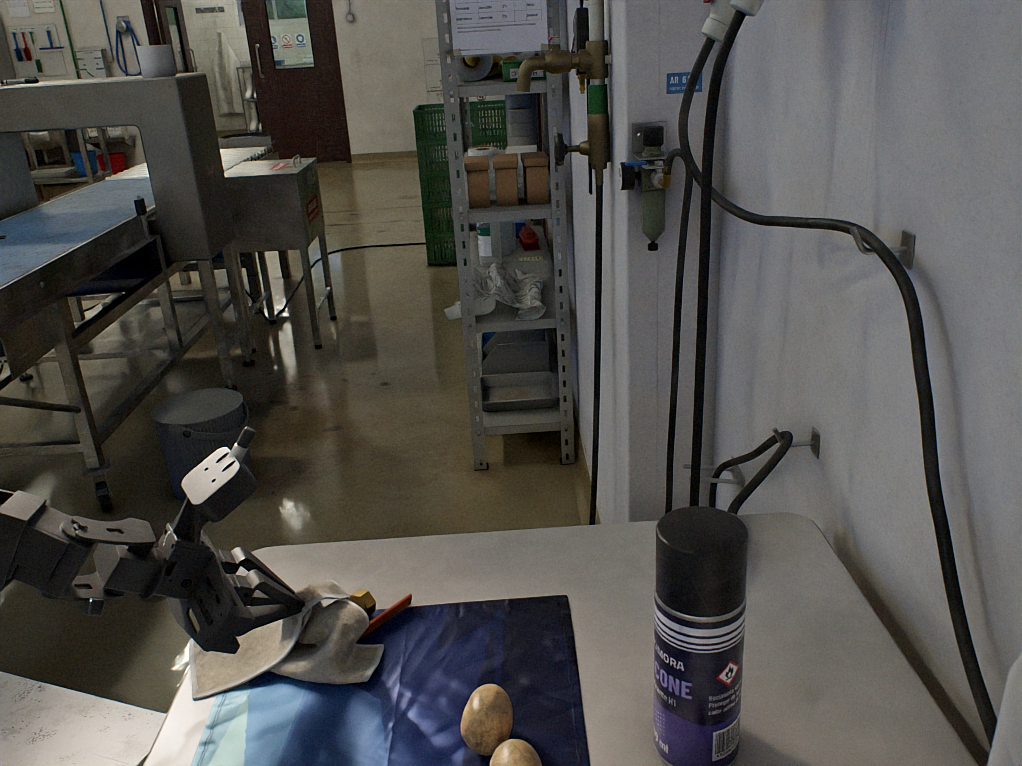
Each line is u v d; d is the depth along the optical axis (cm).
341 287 486.7
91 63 899.5
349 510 257.6
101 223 301.2
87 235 282.9
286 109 950.3
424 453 289.7
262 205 366.8
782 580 87.5
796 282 108.3
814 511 107.2
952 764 65.3
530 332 317.6
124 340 346.9
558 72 147.2
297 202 366.9
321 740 70.8
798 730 69.2
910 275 78.1
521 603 86.1
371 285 487.2
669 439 139.9
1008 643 66.2
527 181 249.4
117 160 919.1
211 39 1247.2
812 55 98.2
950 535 70.0
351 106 936.9
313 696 75.6
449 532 243.3
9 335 225.0
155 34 910.7
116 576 67.1
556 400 281.1
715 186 140.4
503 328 259.2
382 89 931.6
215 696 76.4
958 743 67.1
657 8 130.0
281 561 95.6
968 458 70.2
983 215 65.8
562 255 251.1
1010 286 62.9
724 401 148.2
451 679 76.6
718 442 154.4
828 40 93.4
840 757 66.5
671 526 61.4
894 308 81.7
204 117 330.3
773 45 111.3
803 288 105.9
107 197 353.4
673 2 129.9
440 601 87.3
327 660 76.3
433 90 779.0
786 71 107.1
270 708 74.5
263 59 930.3
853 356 92.1
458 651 80.0
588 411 238.9
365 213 684.6
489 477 271.7
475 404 287.6
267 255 569.0
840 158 92.1
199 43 1248.6
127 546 68.3
